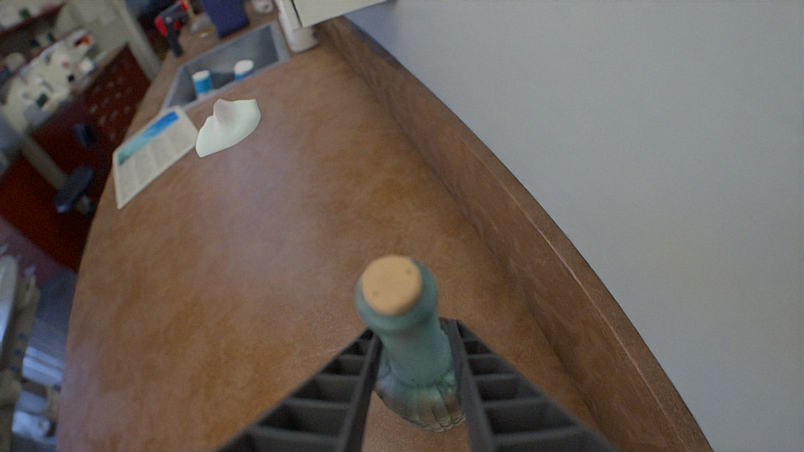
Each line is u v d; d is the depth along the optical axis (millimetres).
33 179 1542
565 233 203
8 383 433
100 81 1803
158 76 943
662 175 110
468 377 93
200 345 310
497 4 160
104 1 2140
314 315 311
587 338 190
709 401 108
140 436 252
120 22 2374
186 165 517
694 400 118
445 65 265
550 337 248
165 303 350
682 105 87
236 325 318
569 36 125
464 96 261
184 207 448
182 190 475
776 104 54
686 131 90
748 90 61
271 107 566
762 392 78
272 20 974
